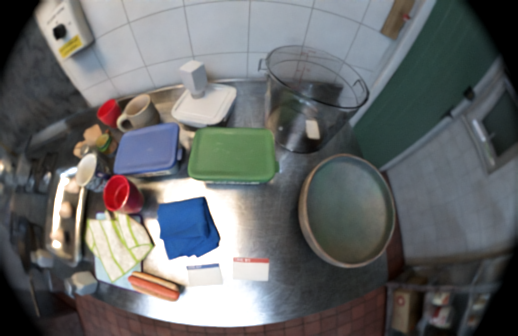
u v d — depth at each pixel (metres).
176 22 0.256
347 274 0.300
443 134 0.701
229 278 0.293
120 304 0.224
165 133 0.343
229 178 0.305
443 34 0.159
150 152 0.321
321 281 0.295
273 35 0.327
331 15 0.259
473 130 0.412
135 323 0.729
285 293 0.284
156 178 0.372
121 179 0.290
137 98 0.366
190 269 0.292
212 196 0.364
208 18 0.266
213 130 0.348
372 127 0.745
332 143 0.445
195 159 0.320
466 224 0.451
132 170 0.298
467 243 0.397
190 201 0.335
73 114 0.383
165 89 0.427
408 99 0.517
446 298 0.306
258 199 0.368
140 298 0.245
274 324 0.873
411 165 1.100
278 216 0.355
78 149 0.330
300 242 0.333
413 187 1.077
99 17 0.150
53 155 0.390
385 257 0.313
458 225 0.530
